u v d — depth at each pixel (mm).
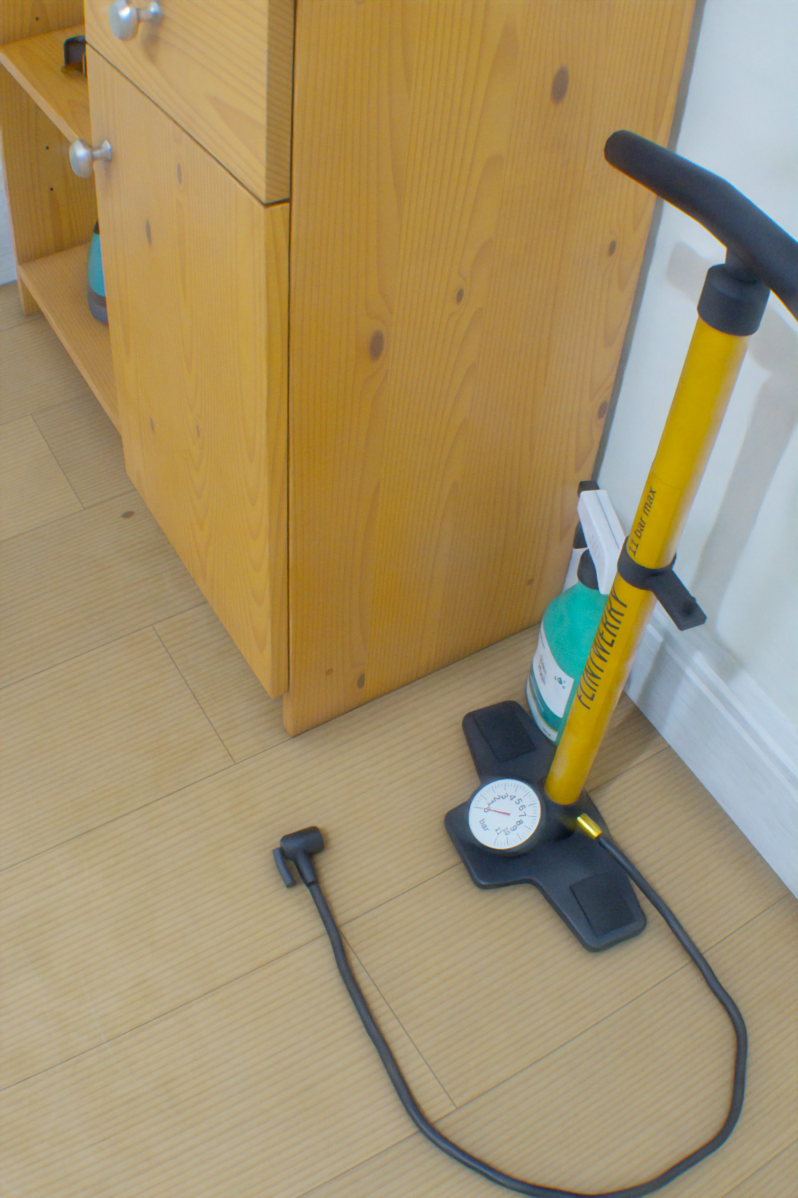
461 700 1168
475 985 979
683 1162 874
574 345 936
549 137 753
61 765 1090
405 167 709
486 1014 962
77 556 1257
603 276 892
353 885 1033
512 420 963
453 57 661
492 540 1075
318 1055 931
